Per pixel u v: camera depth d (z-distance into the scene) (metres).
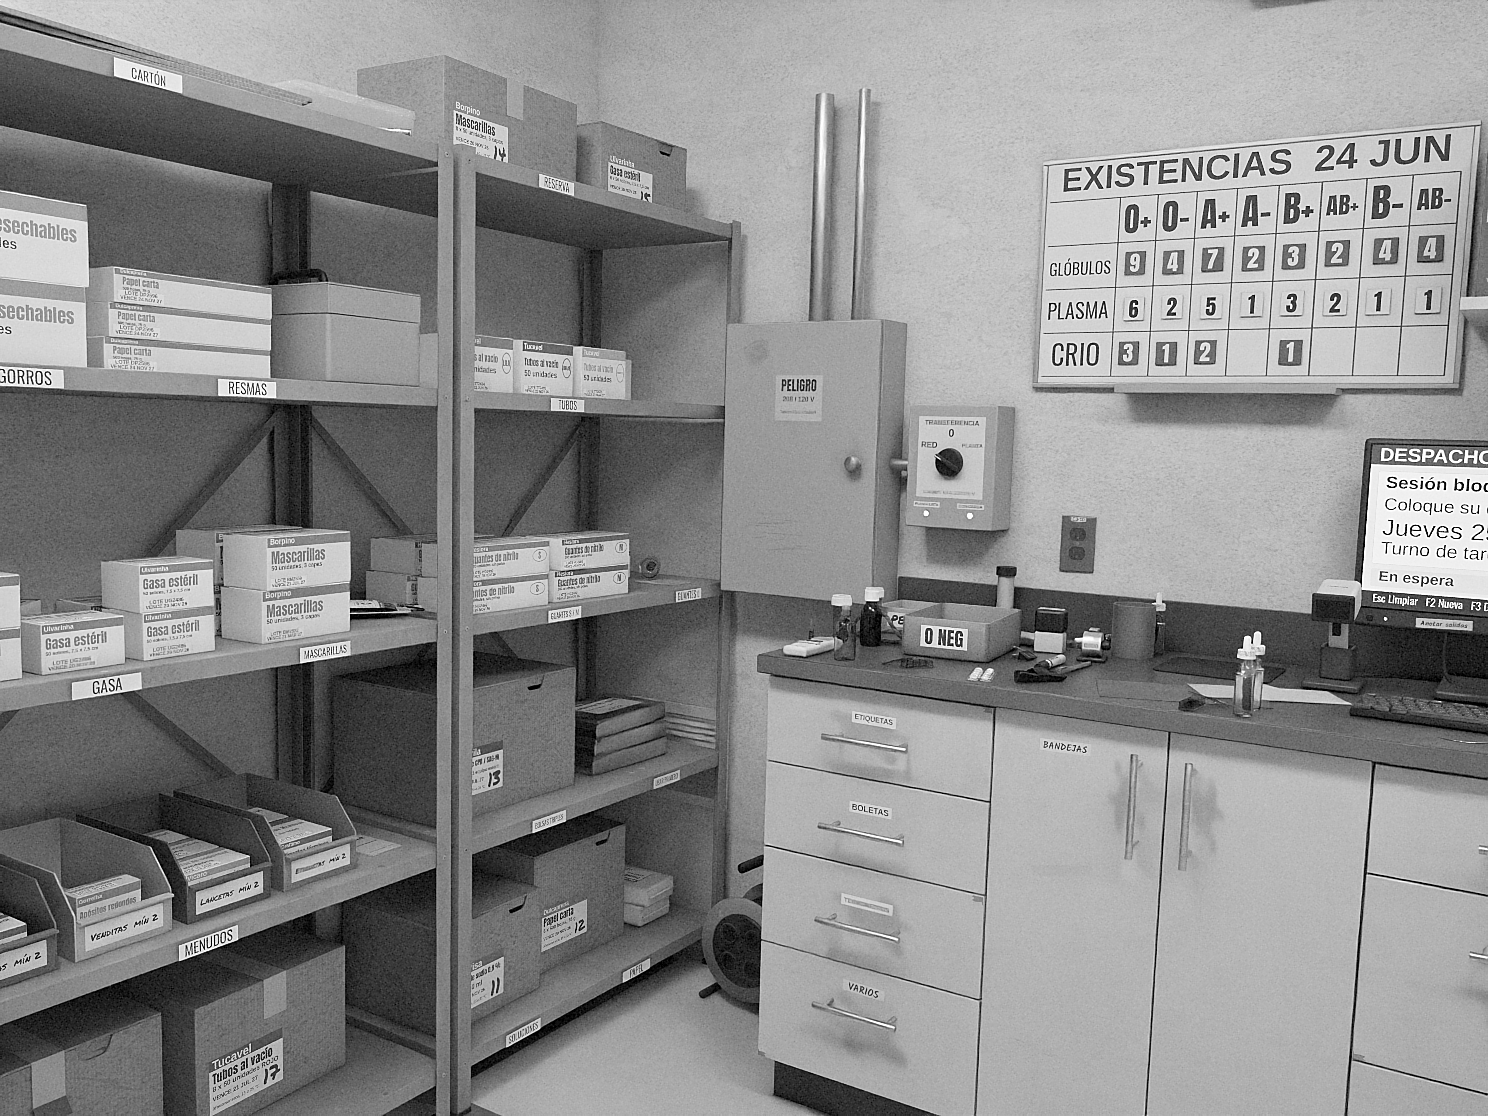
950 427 2.682
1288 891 1.926
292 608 2.071
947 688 2.180
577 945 2.897
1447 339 2.255
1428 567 2.188
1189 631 2.527
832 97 2.829
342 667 2.703
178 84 1.787
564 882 2.841
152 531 2.315
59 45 1.650
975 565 2.781
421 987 2.509
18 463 2.106
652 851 3.325
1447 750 1.776
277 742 2.579
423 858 2.304
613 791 2.760
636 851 3.354
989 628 2.343
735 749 3.160
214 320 1.995
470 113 2.398
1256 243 2.414
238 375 2.036
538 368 2.533
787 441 2.872
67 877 2.080
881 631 2.678
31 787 2.166
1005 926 2.179
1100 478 2.619
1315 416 2.392
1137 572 2.592
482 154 2.433
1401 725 1.915
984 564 2.770
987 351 2.731
